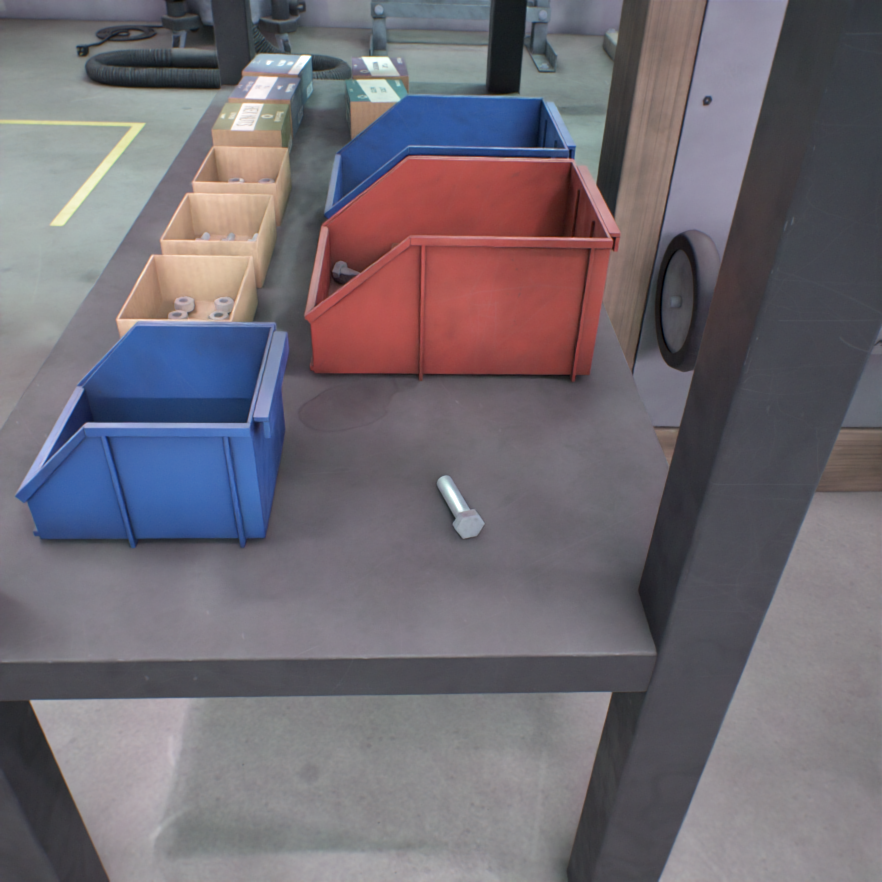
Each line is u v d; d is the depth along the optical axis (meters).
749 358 0.292
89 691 0.391
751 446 0.315
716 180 0.733
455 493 0.463
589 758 0.680
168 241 0.643
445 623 0.402
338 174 0.753
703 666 0.396
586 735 0.697
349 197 0.664
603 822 0.495
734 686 0.407
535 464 0.503
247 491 0.418
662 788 0.461
